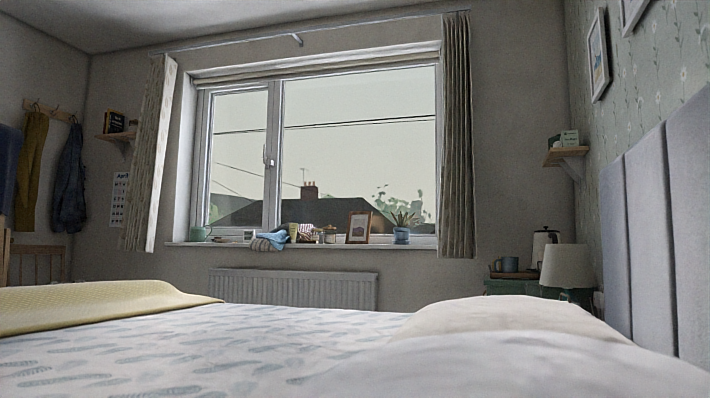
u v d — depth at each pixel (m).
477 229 2.418
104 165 3.233
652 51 1.106
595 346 0.443
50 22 2.893
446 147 2.347
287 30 2.722
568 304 1.105
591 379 0.308
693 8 0.862
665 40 1.017
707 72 0.818
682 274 0.757
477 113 2.492
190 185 3.167
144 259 3.028
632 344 0.746
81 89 3.332
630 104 1.306
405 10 2.690
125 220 2.811
